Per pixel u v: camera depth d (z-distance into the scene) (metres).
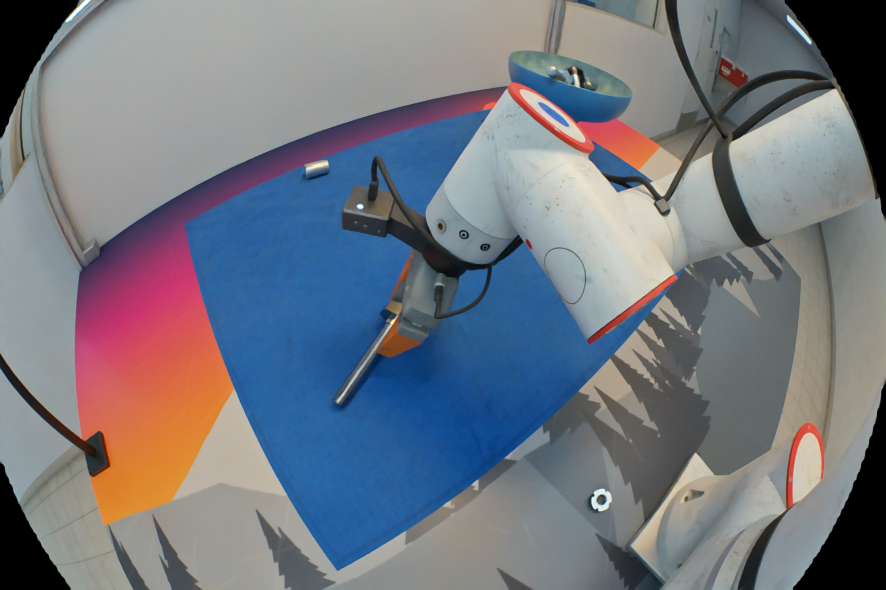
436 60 0.890
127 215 0.605
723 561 0.116
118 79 0.383
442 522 0.347
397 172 0.723
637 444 0.400
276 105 0.715
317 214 0.635
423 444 0.402
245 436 0.388
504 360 0.473
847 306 1.205
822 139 0.076
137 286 0.518
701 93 0.138
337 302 0.518
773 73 0.124
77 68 0.256
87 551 0.539
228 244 0.584
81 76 0.284
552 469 0.385
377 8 0.673
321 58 0.698
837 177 0.075
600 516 0.345
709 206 0.196
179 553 0.273
